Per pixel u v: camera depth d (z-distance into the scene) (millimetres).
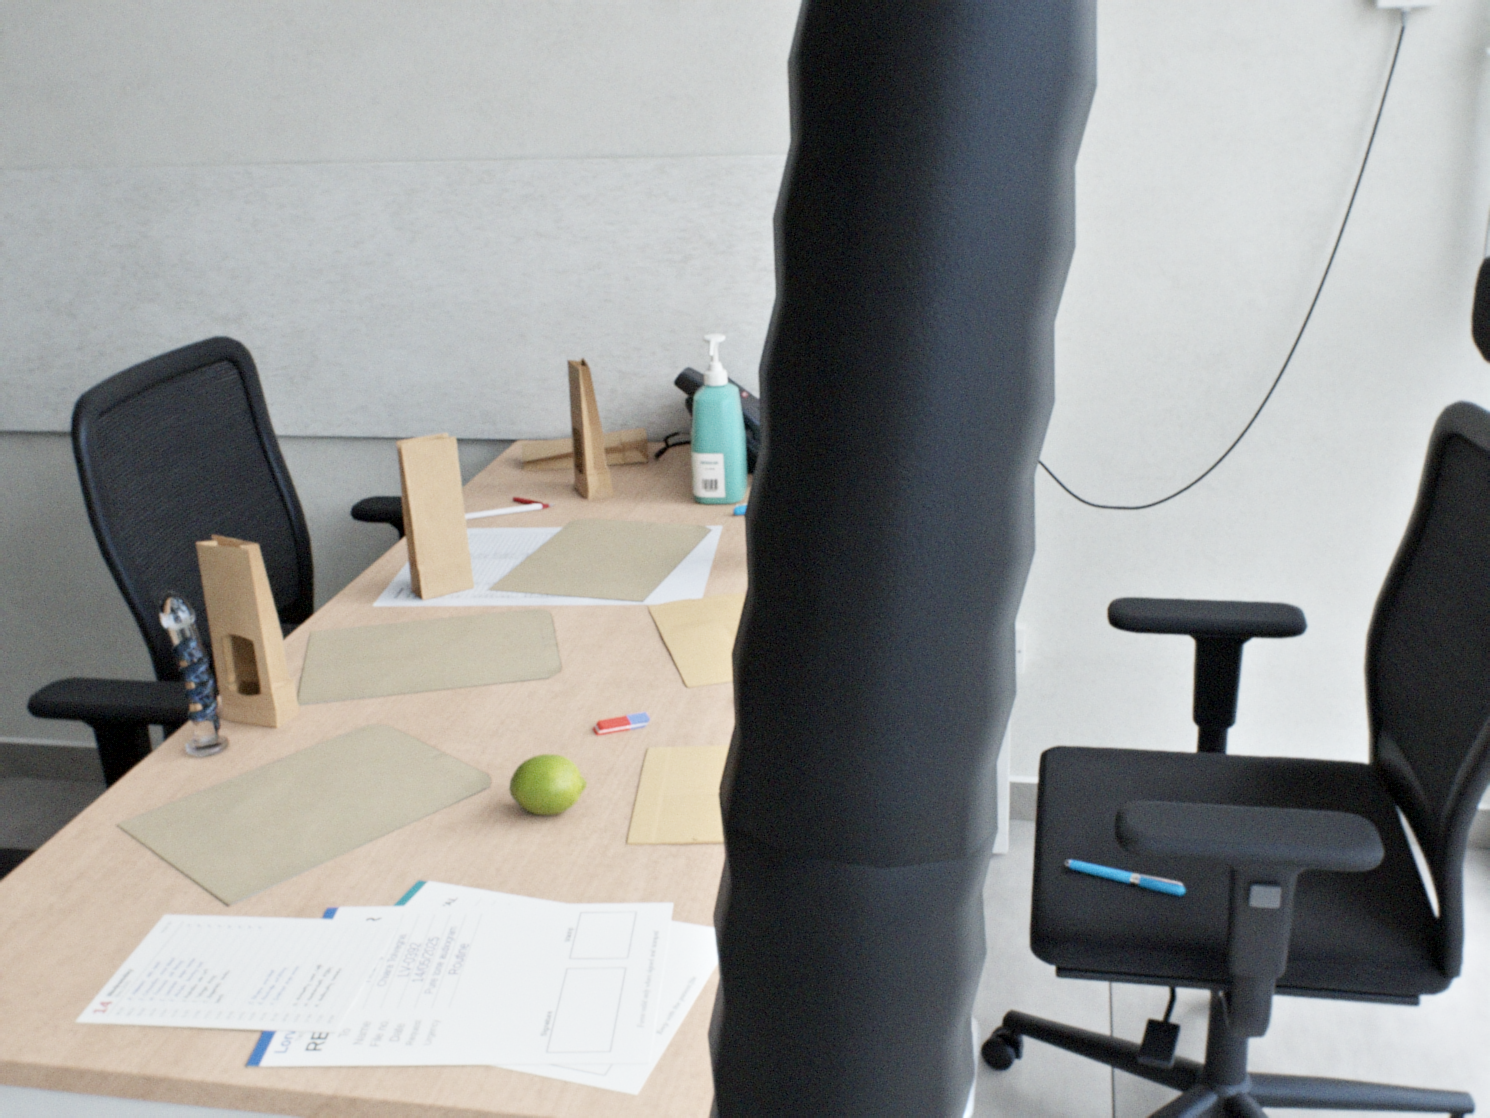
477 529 2288
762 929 91
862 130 81
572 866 1410
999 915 2635
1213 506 2656
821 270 84
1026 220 82
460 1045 1176
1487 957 2473
